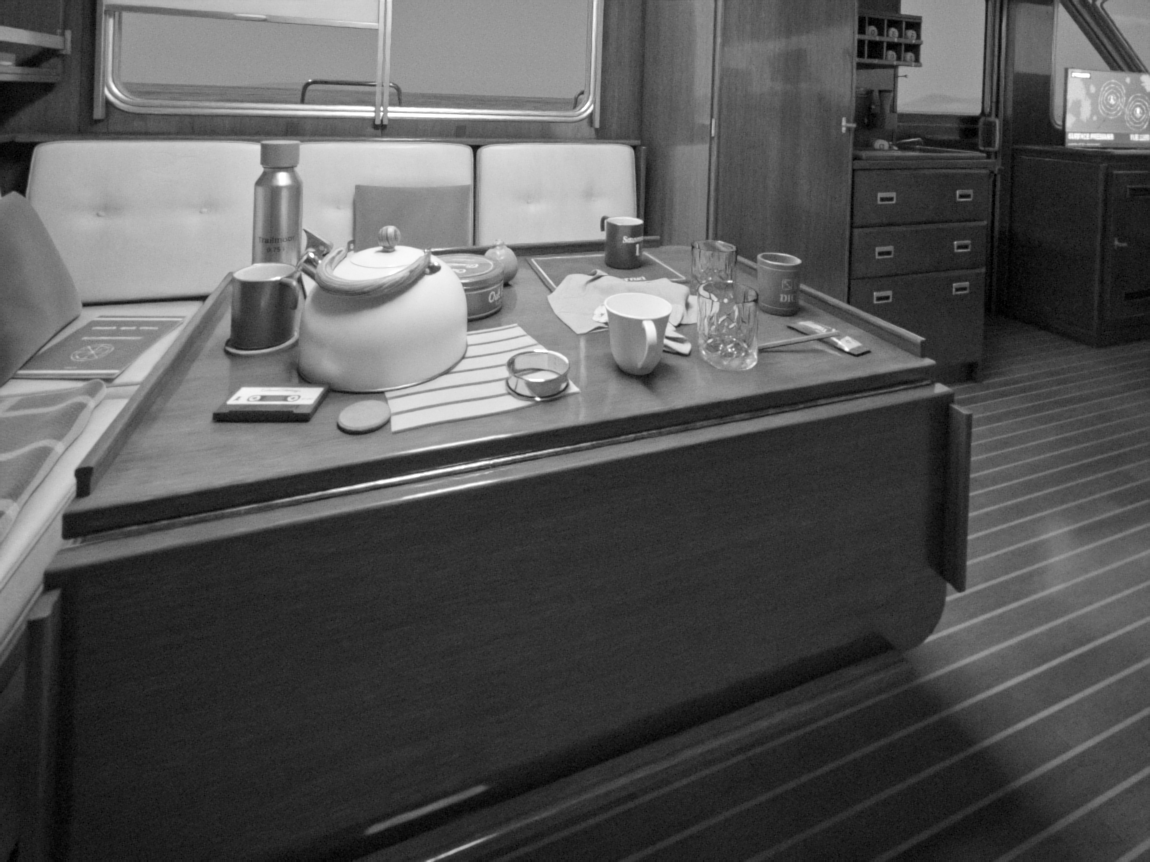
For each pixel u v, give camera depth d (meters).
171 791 0.467
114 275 1.535
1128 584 1.300
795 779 0.900
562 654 0.581
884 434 0.726
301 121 1.837
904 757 0.936
